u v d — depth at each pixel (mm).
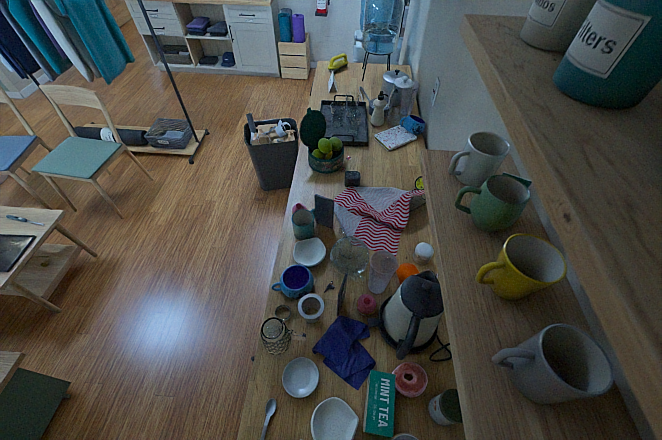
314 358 869
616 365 431
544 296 508
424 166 705
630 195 255
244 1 3010
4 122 3014
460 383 432
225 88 3499
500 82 374
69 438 1463
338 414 774
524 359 393
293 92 3473
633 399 404
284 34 3283
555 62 407
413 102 1590
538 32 422
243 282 1988
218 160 2726
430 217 629
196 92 3433
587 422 398
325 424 762
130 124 3034
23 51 2114
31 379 1351
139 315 1840
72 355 1694
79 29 1891
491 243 573
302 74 3599
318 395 812
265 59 3470
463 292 509
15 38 2060
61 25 1885
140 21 3238
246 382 1626
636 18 280
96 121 3054
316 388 822
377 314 953
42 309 1852
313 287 1006
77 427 1491
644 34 283
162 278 1995
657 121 324
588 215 240
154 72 3698
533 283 426
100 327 1791
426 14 1701
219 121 3096
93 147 2124
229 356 1705
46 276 1808
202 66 3613
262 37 3287
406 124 1488
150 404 1556
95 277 1991
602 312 210
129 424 1502
